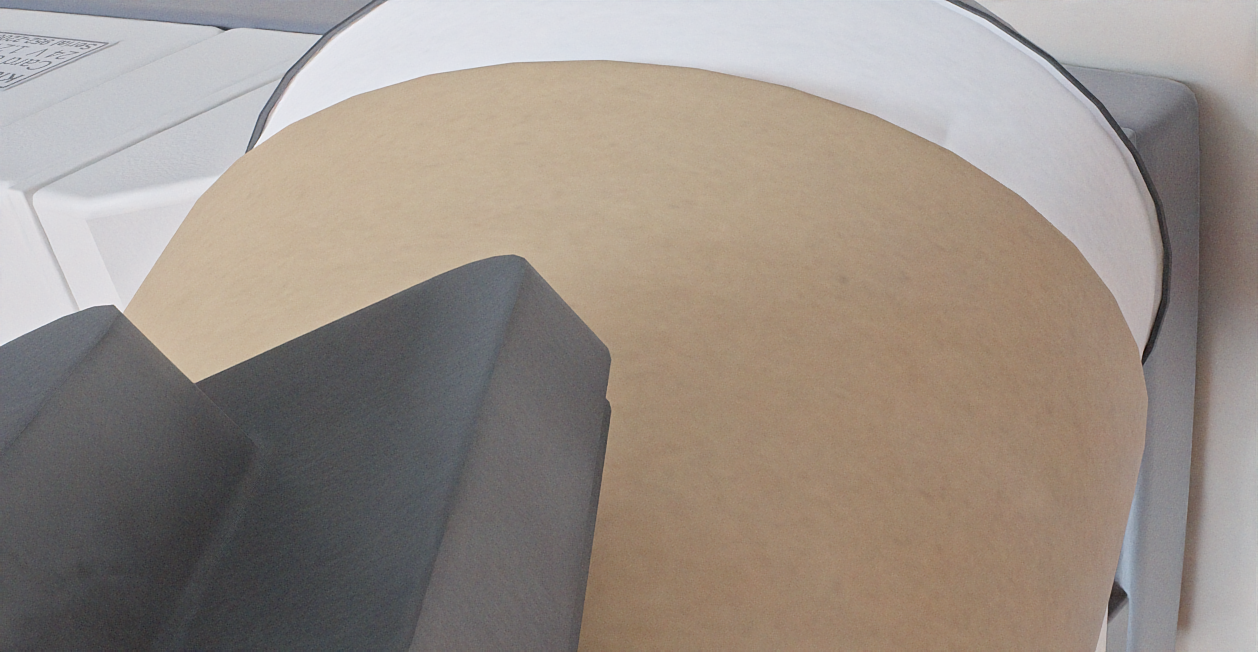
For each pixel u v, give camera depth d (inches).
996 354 3.40
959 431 3.17
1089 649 3.42
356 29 4.75
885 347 3.20
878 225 3.47
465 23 4.24
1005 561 3.06
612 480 2.73
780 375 3.03
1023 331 3.52
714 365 3.00
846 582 2.75
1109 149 4.53
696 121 3.60
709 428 2.88
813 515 2.81
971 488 3.10
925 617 2.81
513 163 3.46
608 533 2.64
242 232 3.59
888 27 4.20
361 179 3.54
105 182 9.53
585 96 3.67
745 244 3.29
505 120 3.62
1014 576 3.07
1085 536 3.42
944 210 3.62
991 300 3.50
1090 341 3.76
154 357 2.02
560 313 2.32
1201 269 10.09
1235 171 9.51
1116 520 3.71
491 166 3.47
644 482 2.74
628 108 3.63
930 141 3.79
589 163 3.45
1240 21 8.87
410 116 3.74
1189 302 9.74
